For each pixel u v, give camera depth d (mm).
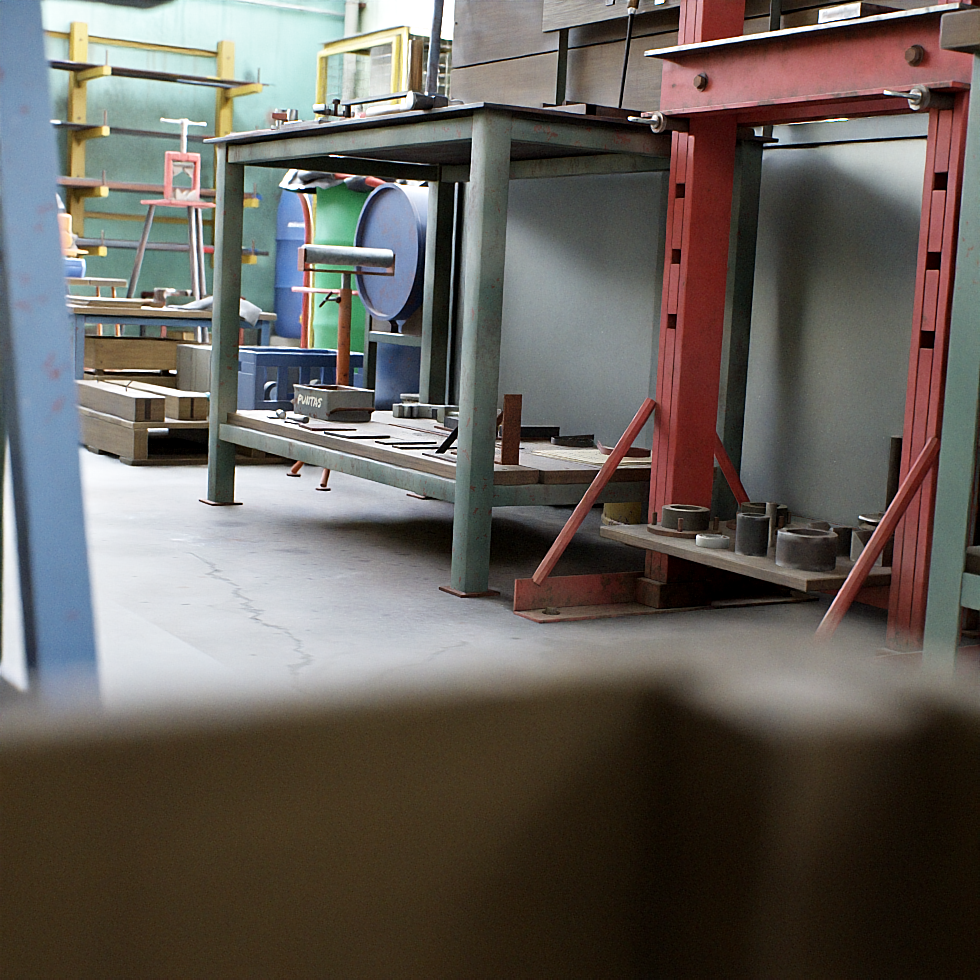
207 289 9623
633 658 214
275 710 185
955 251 2226
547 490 2913
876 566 2404
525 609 2713
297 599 2736
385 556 3212
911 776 207
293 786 187
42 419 869
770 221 3134
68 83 9023
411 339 4534
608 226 3585
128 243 8805
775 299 3128
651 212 3452
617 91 3496
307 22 9728
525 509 4005
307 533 3452
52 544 860
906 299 2839
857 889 204
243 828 185
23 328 873
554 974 213
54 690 846
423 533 3534
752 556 2439
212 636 2423
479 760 201
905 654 223
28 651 863
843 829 201
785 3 3040
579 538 3577
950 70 2200
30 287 879
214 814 182
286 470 4562
